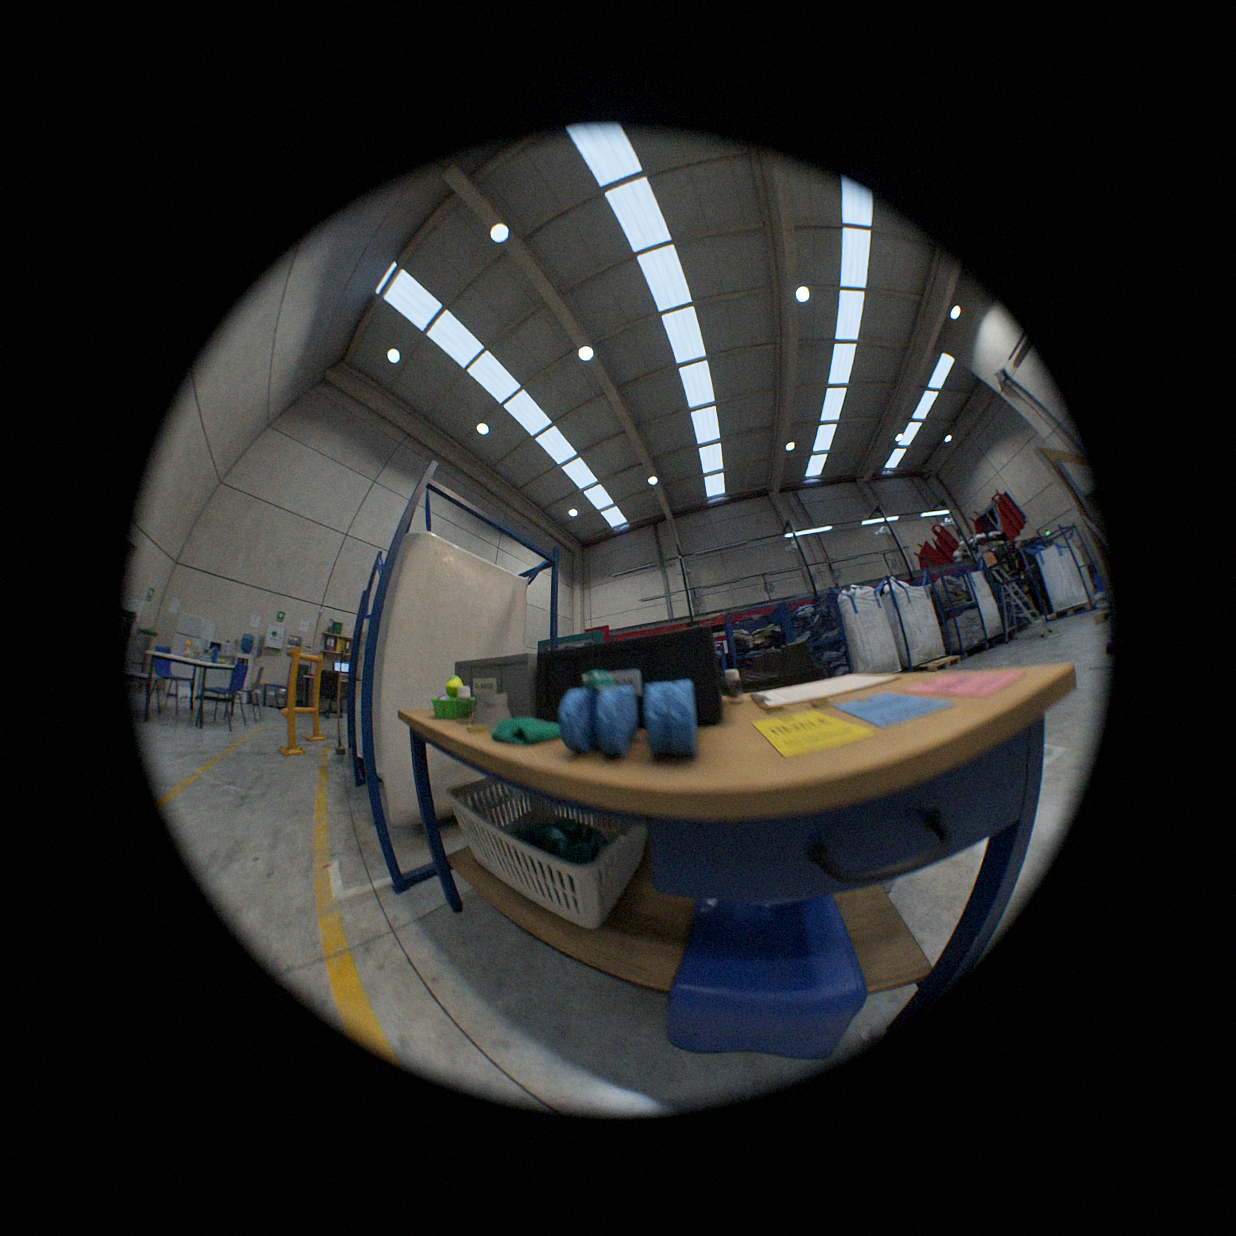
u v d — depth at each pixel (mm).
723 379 4682
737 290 1774
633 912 271
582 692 267
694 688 346
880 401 3107
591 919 228
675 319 2973
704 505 10444
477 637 1098
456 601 1001
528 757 228
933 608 1812
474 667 612
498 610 1256
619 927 229
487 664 580
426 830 361
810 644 2815
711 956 122
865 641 2434
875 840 67
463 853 411
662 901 297
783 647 806
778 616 3396
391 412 3345
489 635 1173
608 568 12945
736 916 198
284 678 1597
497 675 558
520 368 4120
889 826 65
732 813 119
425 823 366
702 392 5315
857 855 70
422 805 383
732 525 10182
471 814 373
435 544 909
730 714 376
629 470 8776
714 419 6349
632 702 324
